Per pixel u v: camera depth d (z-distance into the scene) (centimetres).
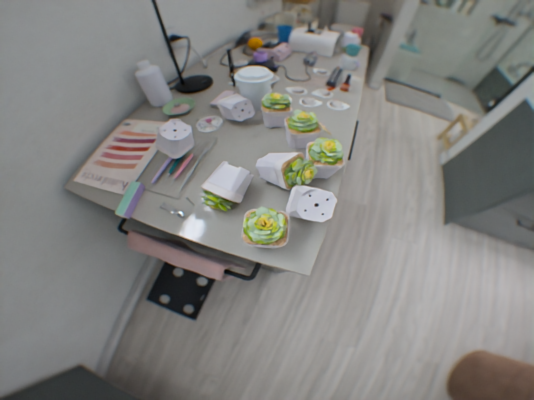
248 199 42.9
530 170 59.7
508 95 77.3
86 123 44.1
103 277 69.8
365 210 122.0
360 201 124.7
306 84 62.5
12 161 29.5
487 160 89.4
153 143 49.5
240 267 60.5
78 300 57.8
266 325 93.5
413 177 133.5
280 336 90.8
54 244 46.0
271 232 30.2
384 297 98.6
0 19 15.0
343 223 118.3
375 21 181.5
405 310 94.5
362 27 186.3
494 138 85.2
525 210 68.9
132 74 49.2
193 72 67.6
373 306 96.7
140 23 39.7
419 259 107.6
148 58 50.6
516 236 91.2
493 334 81.5
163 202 41.8
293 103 57.2
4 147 26.8
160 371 79.2
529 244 92.4
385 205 123.5
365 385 75.9
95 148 50.7
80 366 57.5
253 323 93.9
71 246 52.4
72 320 55.2
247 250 38.3
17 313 34.7
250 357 85.4
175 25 50.5
